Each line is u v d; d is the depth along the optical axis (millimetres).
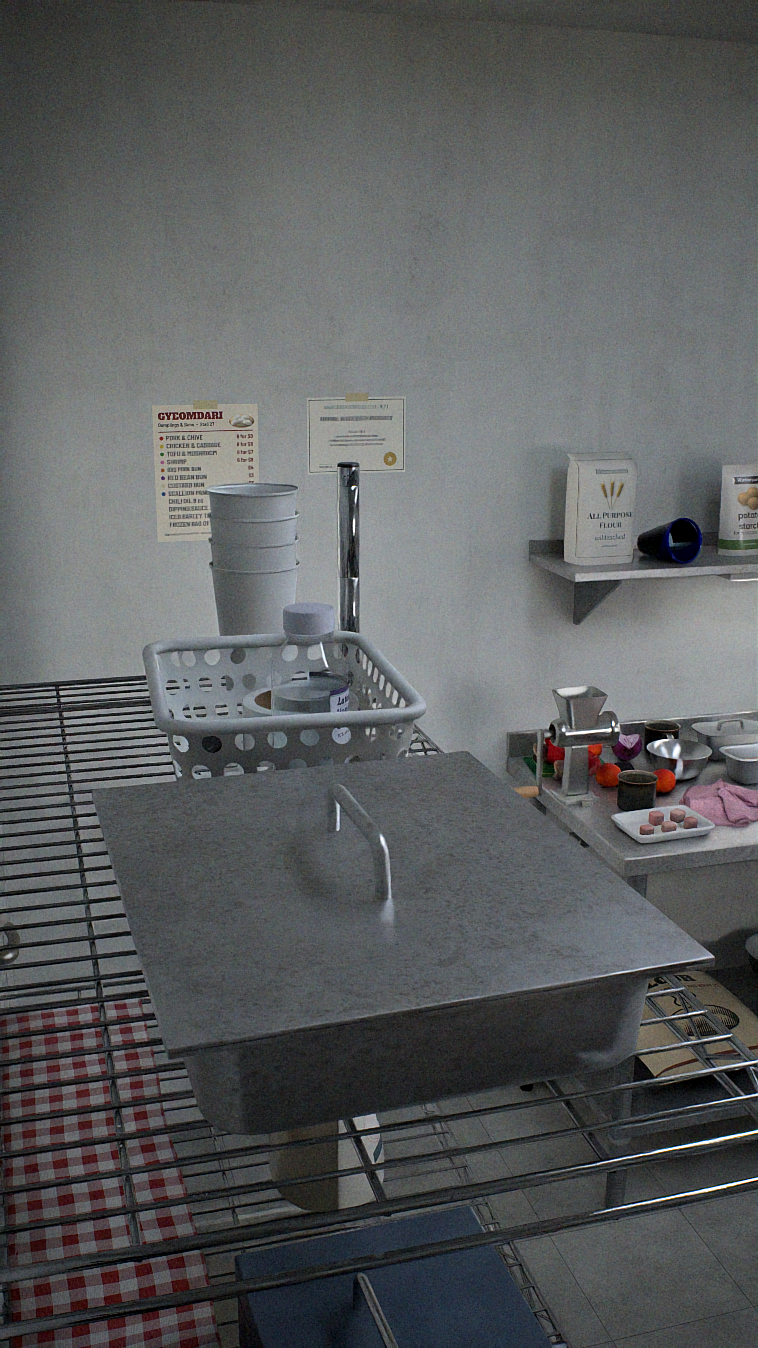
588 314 2741
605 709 3009
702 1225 2660
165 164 2426
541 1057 612
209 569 2658
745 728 2958
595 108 2627
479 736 2935
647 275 2755
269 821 773
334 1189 1050
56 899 2755
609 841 2470
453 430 2726
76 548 2571
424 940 623
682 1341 2346
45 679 2623
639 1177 2817
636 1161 565
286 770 862
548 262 2686
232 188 2472
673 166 2706
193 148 2432
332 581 2740
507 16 2479
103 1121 1169
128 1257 505
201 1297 520
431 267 2620
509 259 2661
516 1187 549
